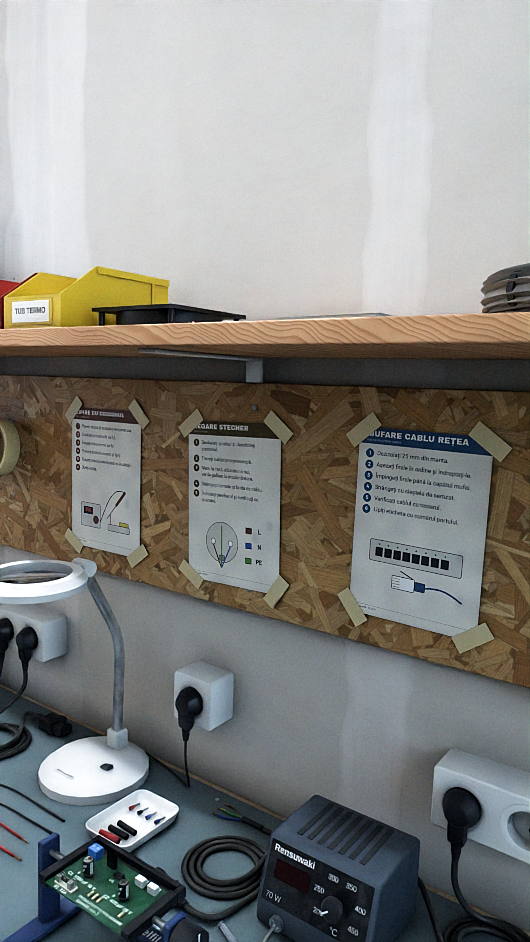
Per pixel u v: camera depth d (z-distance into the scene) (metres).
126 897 0.618
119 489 0.998
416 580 0.738
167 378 0.956
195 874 0.767
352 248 0.776
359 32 0.750
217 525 0.895
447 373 0.723
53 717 1.081
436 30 0.701
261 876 0.766
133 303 0.834
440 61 0.702
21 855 0.797
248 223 0.856
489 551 0.691
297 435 0.814
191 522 0.921
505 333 0.451
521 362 0.678
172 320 0.696
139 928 0.587
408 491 0.735
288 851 0.694
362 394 0.760
